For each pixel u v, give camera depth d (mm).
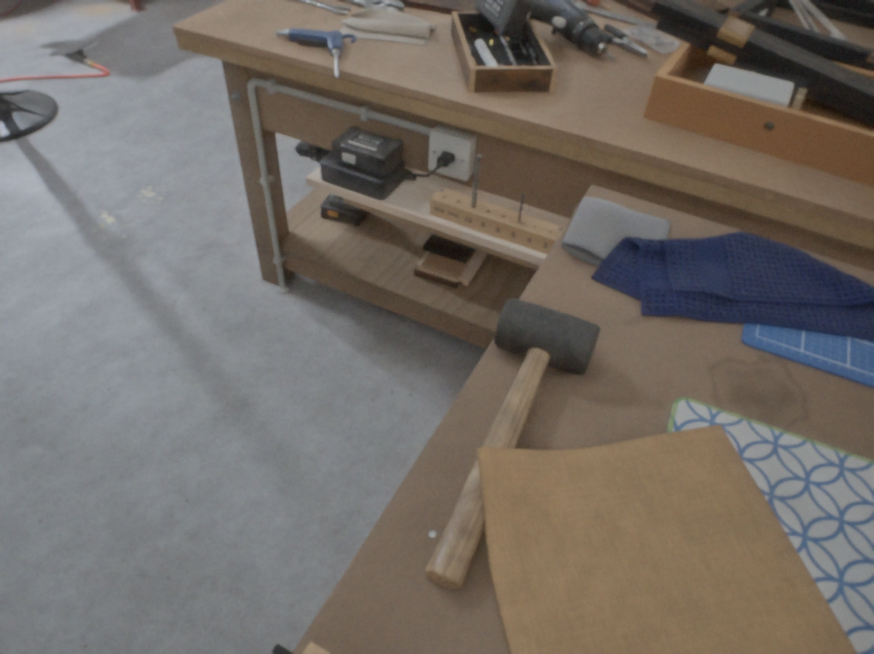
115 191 2143
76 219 2031
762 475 602
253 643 1165
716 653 486
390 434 1496
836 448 626
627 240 825
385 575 530
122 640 1159
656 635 495
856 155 955
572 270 807
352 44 1271
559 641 493
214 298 1795
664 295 763
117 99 2596
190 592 1226
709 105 1025
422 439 1489
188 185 2177
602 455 613
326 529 1327
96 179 2190
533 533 553
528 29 1269
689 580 526
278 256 1728
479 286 1636
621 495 582
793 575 531
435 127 1227
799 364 707
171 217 2050
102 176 2204
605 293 779
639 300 771
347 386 1591
